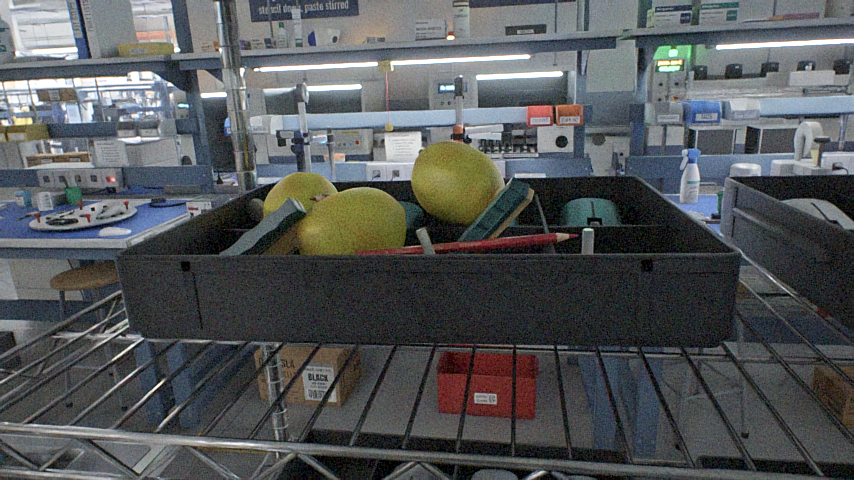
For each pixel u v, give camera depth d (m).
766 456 2.074
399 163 2.564
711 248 0.379
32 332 3.447
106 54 2.424
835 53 5.198
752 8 5.198
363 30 5.798
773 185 0.563
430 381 2.690
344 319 0.375
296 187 0.553
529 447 0.699
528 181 0.609
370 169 2.574
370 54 2.207
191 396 0.327
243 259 0.372
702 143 3.046
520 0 5.474
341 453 0.274
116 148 2.807
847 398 2.172
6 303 3.179
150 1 10.946
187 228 0.477
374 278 0.364
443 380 2.377
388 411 2.461
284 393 0.326
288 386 0.333
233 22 0.663
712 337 0.348
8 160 6.438
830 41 2.039
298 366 2.485
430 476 0.679
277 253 0.449
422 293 0.363
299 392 2.525
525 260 0.347
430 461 0.268
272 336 0.392
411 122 2.512
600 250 0.482
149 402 2.338
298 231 0.432
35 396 2.710
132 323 0.397
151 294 0.388
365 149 5.184
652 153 4.799
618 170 3.067
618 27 5.419
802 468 0.650
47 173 2.844
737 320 2.087
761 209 0.484
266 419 0.303
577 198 0.607
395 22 5.726
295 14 2.251
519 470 0.711
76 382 2.825
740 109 2.282
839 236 0.373
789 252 0.438
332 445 0.277
